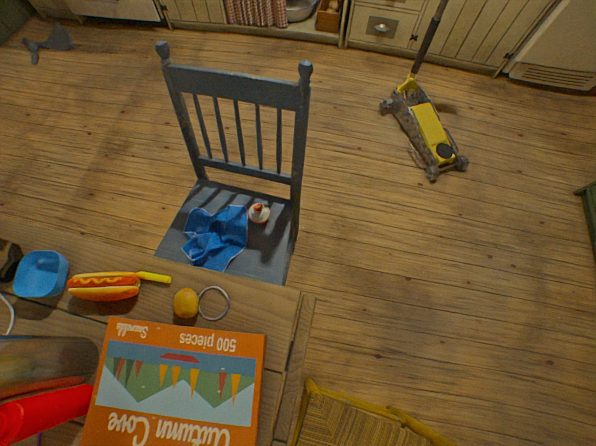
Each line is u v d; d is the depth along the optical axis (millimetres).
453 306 1284
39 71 1901
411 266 1357
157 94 1781
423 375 1177
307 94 642
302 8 1975
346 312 1283
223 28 1987
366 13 1654
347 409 755
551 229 1421
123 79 1846
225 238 906
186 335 503
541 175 1547
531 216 1450
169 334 503
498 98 1769
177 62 1894
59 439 474
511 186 1519
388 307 1289
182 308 524
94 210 1477
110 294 533
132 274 550
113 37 2026
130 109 1739
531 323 1246
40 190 1528
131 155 1605
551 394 1135
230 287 581
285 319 557
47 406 394
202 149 1610
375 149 1603
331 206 1474
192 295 537
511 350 1204
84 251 609
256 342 499
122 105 1754
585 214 1446
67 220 1456
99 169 1574
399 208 1469
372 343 1232
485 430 1094
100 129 1684
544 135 1657
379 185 1518
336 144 1615
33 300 571
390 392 1155
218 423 449
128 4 1837
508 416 1107
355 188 1512
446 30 1629
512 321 1251
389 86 1790
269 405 500
